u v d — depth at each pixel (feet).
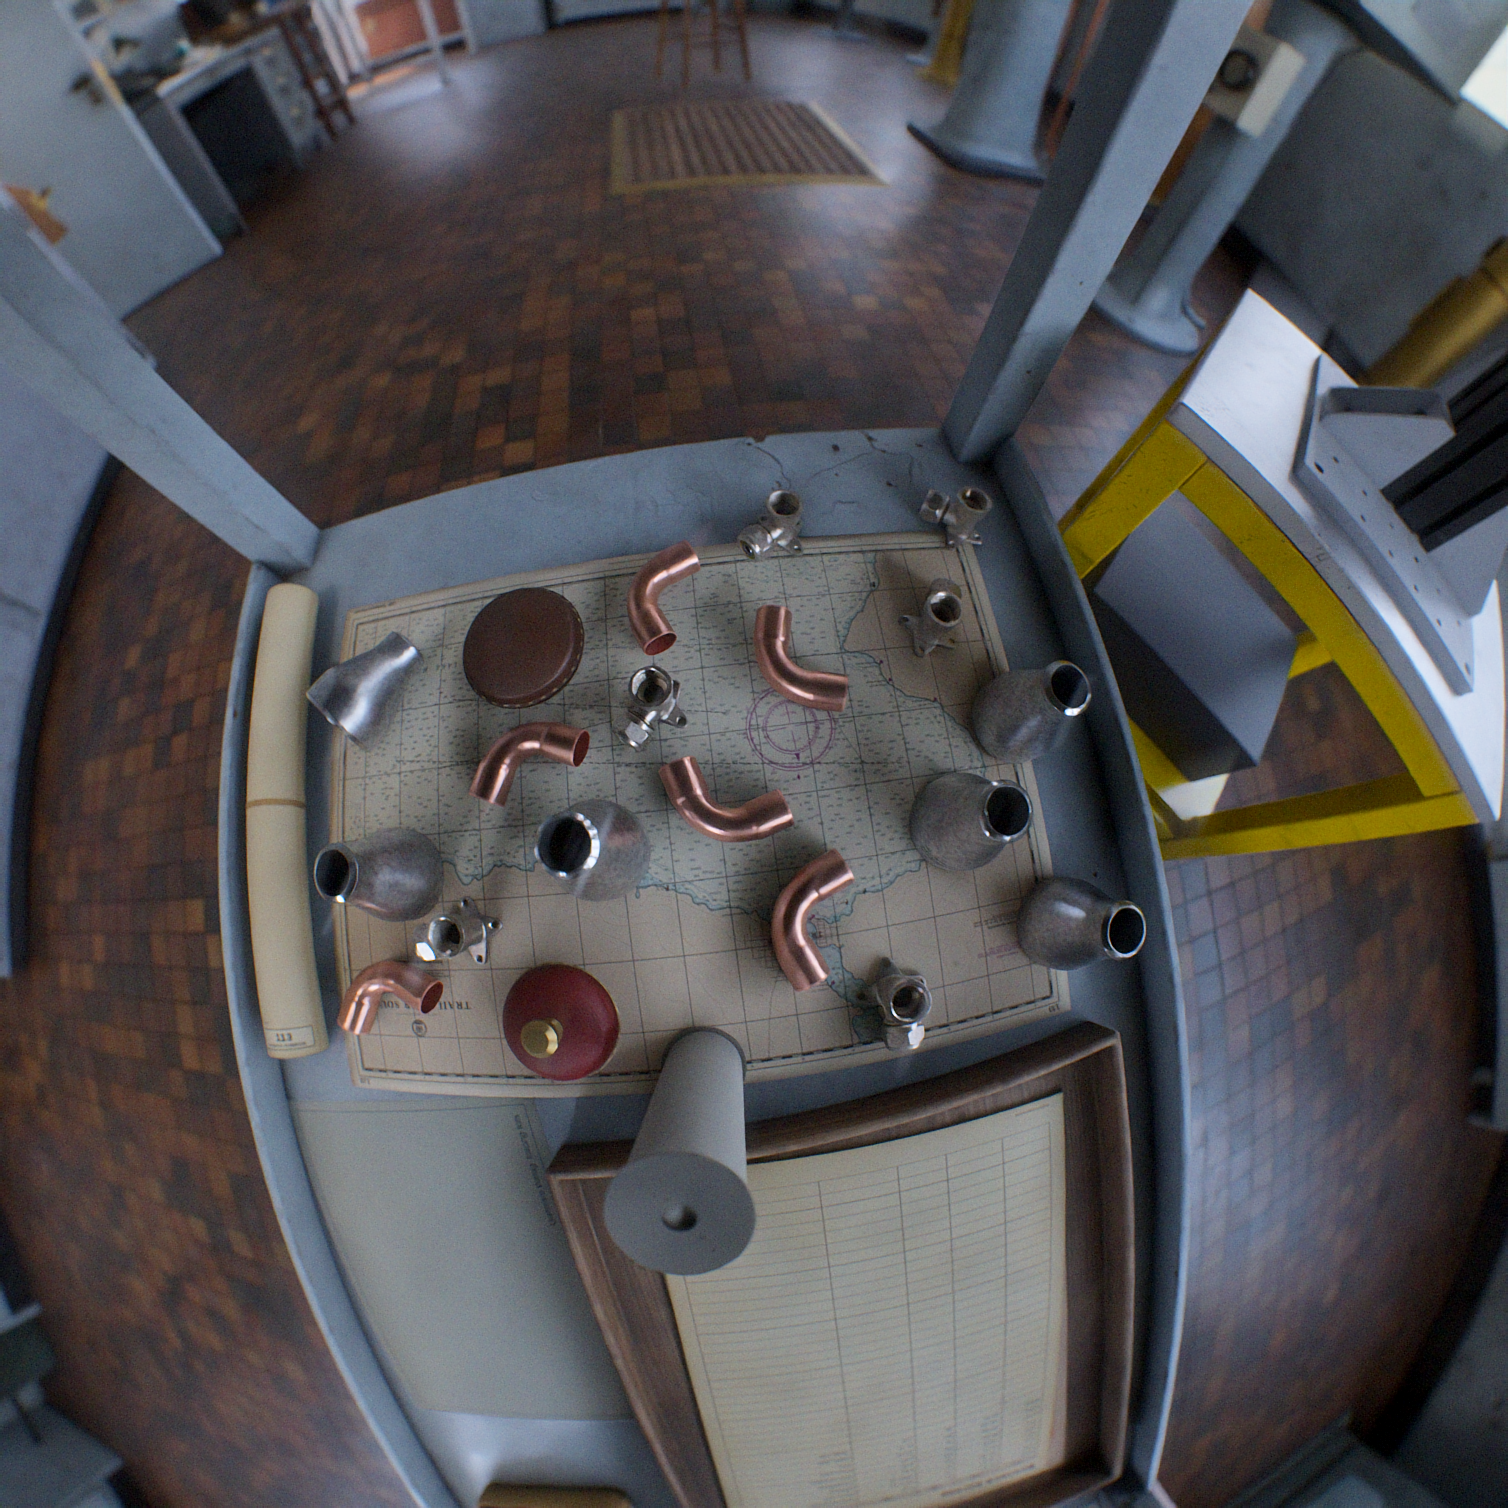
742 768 1.099
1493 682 0.612
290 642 1.018
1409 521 0.638
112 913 1.741
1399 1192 1.466
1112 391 2.776
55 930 1.656
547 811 1.063
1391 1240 1.358
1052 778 1.116
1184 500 2.568
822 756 1.109
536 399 2.543
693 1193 0.463
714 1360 0.736
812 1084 0.950
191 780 1.960
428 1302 0.754
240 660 1.010
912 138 3.907
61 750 1.935
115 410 0.512
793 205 3.216
